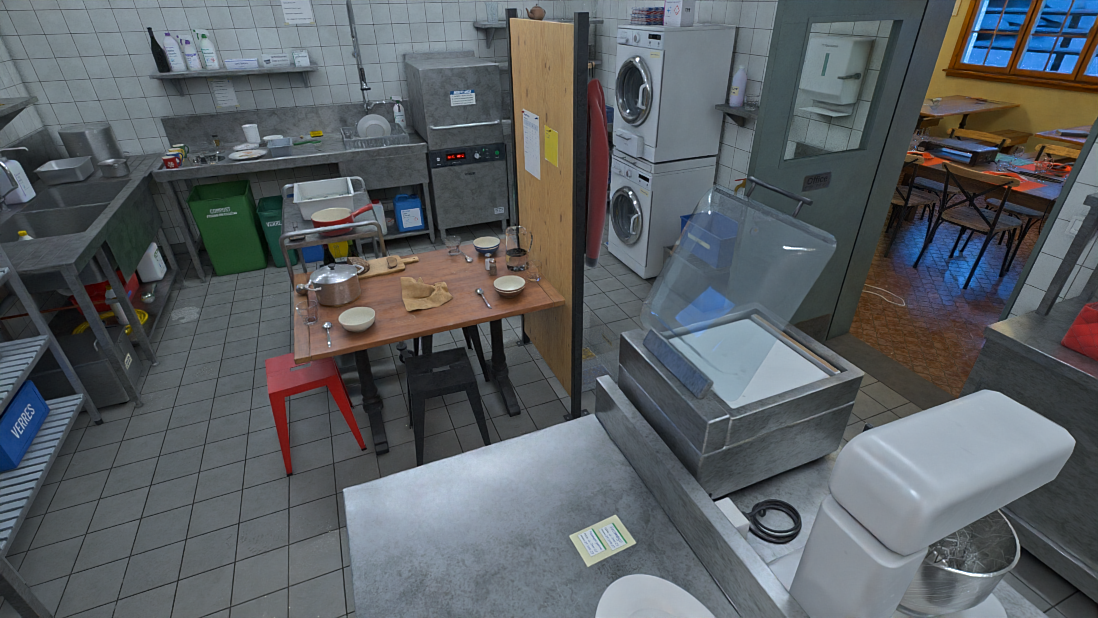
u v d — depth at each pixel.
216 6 4.058
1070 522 1.849
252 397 3.039
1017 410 0.882
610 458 1.410
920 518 0.732
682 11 3.352
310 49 4.416
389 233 4.741
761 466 1.284
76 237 2.816
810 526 1.224
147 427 2.836
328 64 4.515
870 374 3.148
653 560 1.156
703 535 1.123
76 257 2.566
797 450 1.315
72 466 2.605
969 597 0.893
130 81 4.067
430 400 2.998
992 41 6.581
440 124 4.351
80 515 2.357
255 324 3.716
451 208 4.714
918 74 2.689
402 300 2.468
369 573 1.137
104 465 2.608
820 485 1.325
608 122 5.024
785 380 1.289
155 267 3.861
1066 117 6.092
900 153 2.911
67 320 3.443
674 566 1.143
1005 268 4.319
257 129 4.458
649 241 4.044
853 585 0.845
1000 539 0.955
